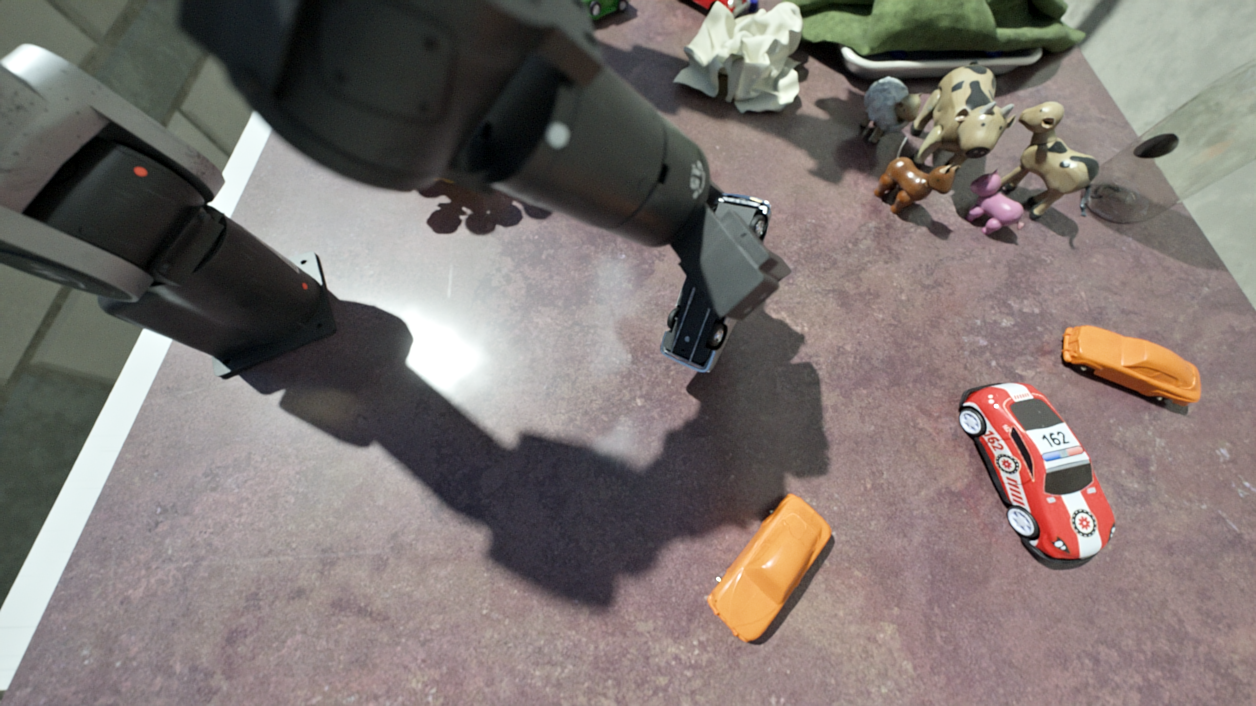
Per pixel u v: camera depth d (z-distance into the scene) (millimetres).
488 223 387
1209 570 288
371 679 251
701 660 259
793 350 345
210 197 265
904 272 379
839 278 374
